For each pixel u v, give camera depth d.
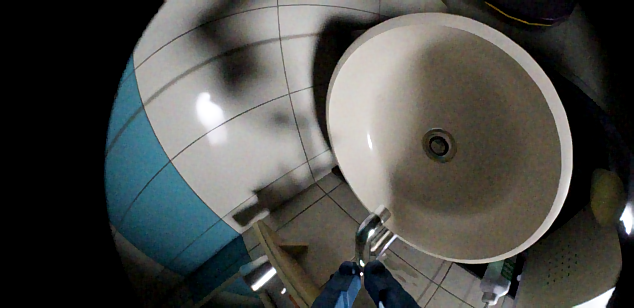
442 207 0.301
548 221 0.078
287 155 0.360
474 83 0.150
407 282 0.283
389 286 0.102
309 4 0.180
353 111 0.274
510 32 0.346
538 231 0.089
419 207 0.334
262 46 0.179
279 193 0.392
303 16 0.192
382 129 0.313
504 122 0.148
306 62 0.268
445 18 0.068
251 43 0.160
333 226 0.382
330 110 0.239
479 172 0.213
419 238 0.286
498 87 0.127
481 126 0.177
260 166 0.311
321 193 0.458
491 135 0.172
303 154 0.399
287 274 0.193
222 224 0.268
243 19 0.116
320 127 0.399
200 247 0.216
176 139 0.123
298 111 0.323
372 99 0.269
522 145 0.137
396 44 0.139
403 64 0.192
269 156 0.319
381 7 0.288
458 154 0.228
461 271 0.290
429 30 0.093
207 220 0.227
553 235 0.136
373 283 0.108
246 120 0.237
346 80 0.200
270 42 0.185
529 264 0.161
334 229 0.376
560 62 0.225
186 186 0.166
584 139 0.068
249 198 0.318
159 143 0.091
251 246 0.311
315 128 0.388
